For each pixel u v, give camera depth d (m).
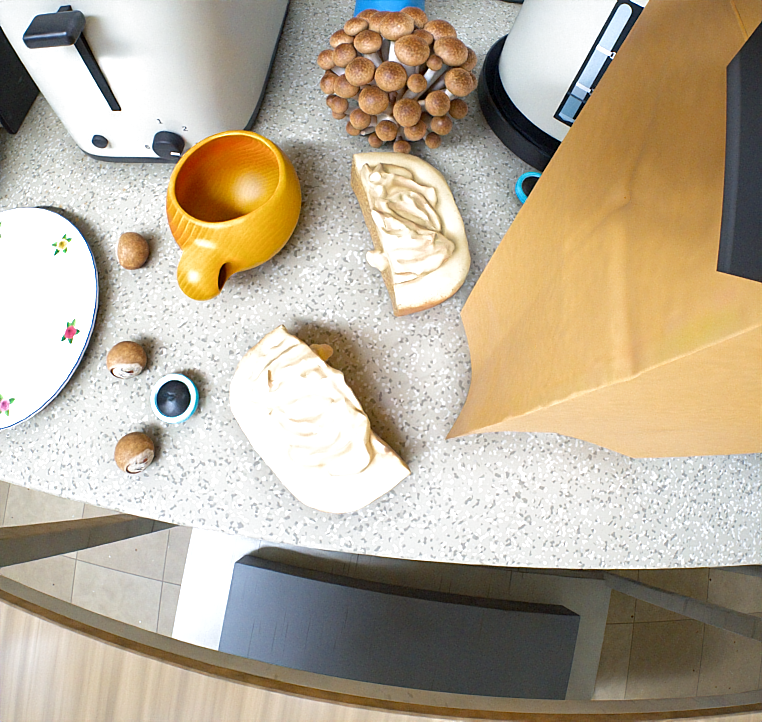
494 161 0.388
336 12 0.428
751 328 0.062
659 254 0.091
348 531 0.299
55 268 0.319
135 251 0.317
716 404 0.114
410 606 0.876
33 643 0.230
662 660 1.091
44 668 0.226
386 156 0.343
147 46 0.245
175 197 0.280
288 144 0.376
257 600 0.854
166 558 1.077
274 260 0.347
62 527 0.457
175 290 0.334
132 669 0.234
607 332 0.110
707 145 0.078
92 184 0.353
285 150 0.374
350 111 0.352
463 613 0.879
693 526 0.316
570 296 0.136
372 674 0.830
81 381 0.309
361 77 0.299
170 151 0.323
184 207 0.317
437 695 0.277
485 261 0.361
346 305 0.341
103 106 0.288
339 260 0.351
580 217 0.135
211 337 0.326
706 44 0.076
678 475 0.326
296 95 0.392
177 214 0.277
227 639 0.825
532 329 0.177
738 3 0.069
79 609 0.272
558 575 1.013
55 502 1.081
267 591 0.861
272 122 0.382
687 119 0.084
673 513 0.318
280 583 0.867
